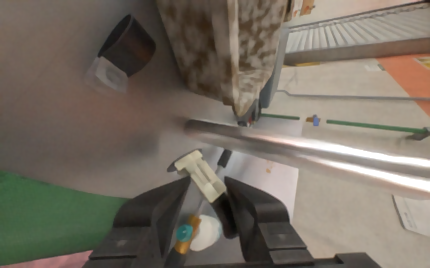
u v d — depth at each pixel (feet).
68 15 0.237
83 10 0.251
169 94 0.485
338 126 1.958
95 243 0.383
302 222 1.203
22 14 0.199
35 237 0.270
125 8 0.306
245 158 1.725
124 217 0.189
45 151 0.255
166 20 0.368
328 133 1.900
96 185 0.349
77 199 0.317
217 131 0.524
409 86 2.289
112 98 0.330
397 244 0.986
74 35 0.249
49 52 0.229
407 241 0.986
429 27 3.596
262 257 0.184
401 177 0.284
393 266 0.915
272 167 1.544
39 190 0.258
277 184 1.383
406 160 0.290
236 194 0.315
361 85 2.618
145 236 0.176
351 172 0.328
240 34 0.808
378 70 2.902
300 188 1.425
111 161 0.367
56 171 0.275
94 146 0.323
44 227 0.278
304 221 1.205
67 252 0.327
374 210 1.159
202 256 1.076
